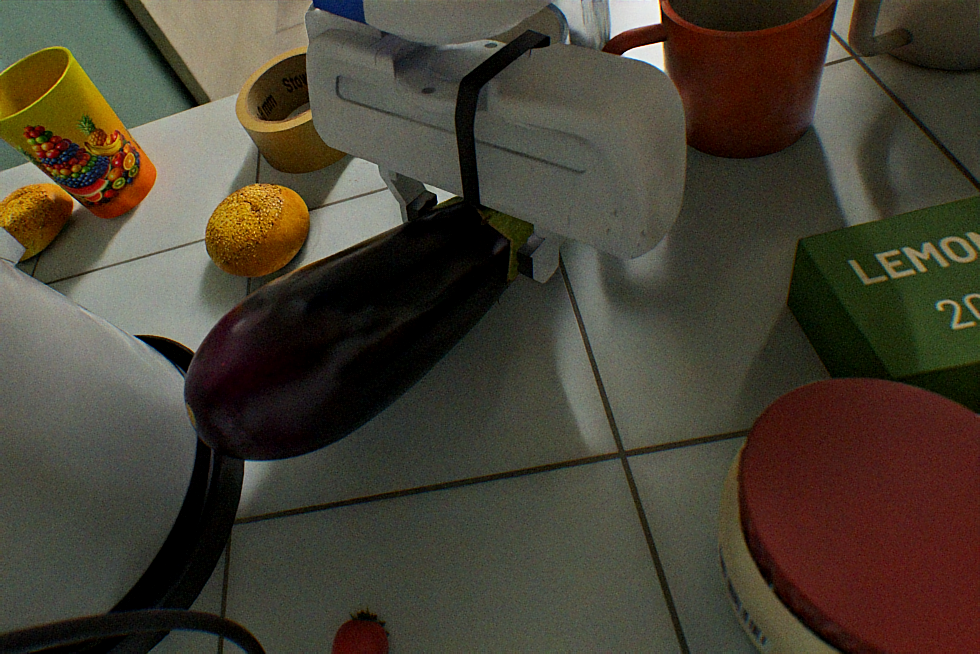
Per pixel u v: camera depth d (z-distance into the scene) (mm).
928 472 179
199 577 326
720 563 244
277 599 316
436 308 321
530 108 263
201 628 240
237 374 282
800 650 191
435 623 287
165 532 319
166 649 318
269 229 438
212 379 285
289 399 281
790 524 182
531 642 271
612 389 325
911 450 184
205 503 343
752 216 358
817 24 314
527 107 264
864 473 184
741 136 366
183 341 440
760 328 319
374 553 314
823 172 360
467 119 286
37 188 566
